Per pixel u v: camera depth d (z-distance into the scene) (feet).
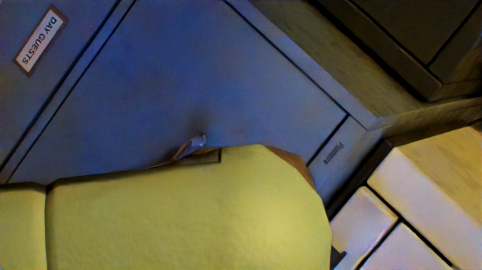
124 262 0.262
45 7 5.621
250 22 5.220
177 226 0.263
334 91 5.089
